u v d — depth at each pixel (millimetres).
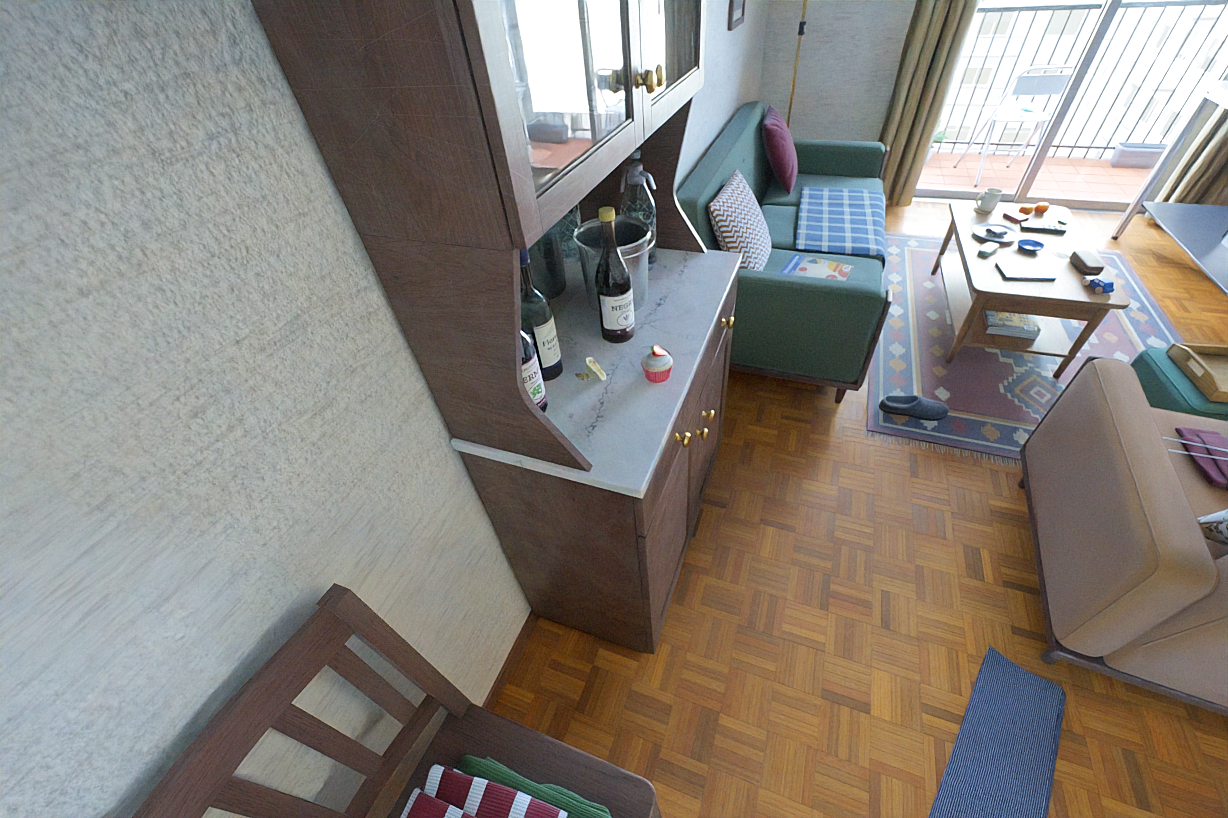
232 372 577
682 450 1185
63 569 469
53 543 459
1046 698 1341
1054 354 2173
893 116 3286
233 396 584
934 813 1185
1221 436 1387
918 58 3070
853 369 2012
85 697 506
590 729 1360
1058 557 1351
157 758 584
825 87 3482
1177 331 2434
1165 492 1117
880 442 2042
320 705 807
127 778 558
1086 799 1190
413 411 875
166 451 530
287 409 651
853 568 1652
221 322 556
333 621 699
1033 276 2078
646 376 1063
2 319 403
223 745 600
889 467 1947
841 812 1201
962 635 1478
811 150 3082
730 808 1219
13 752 462
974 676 1396
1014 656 1427
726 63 2526
